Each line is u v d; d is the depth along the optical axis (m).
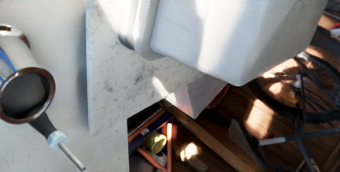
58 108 0.647
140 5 0.560
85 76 0.661
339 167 2.357
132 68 0.679
